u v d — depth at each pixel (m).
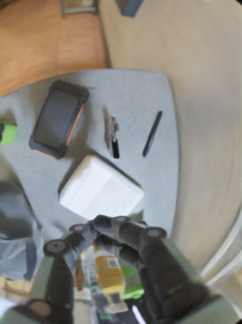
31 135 0.177
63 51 0.679
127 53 0.443
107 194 0.223
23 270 0.105
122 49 0.474
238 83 0.086
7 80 0.595
